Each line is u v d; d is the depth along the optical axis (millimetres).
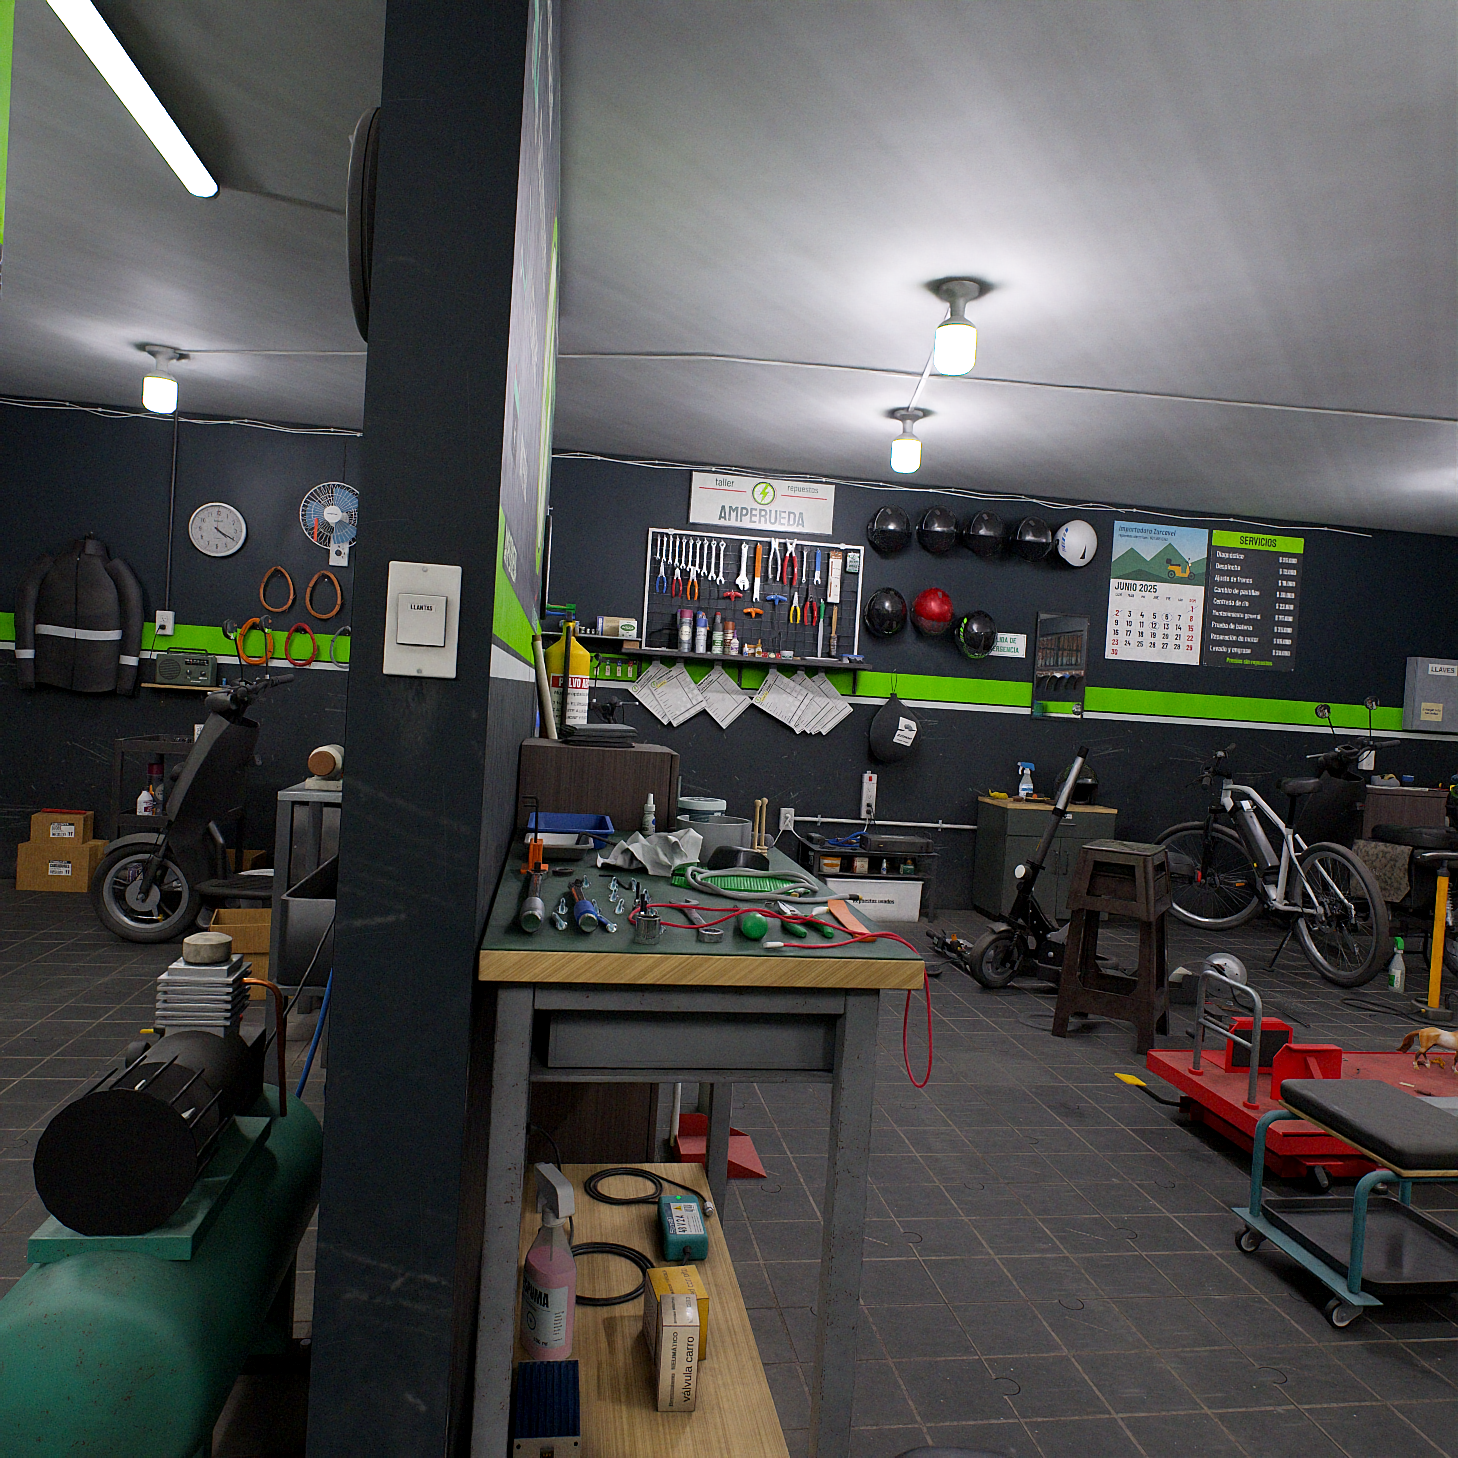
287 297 3664
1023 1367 1888
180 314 3916
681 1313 1442
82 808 5426
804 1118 2951
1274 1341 2018
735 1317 1641
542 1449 1288
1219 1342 2003
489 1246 1180
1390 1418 1811
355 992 1111
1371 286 3015
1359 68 2034
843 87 2204
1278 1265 2305
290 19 2092
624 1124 2201
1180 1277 2230
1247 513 6306
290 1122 1743
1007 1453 1666
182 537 5462
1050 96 2190
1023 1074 3425
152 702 5463
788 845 6009
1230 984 2875
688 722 5898
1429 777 6635
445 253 1102
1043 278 3103
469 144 1103
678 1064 1268
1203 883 6013
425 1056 1124
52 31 2184
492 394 1114
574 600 5781
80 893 5164
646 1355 1533
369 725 1105
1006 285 3171
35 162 2773
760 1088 3156
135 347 4368
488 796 1221
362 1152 1117
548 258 2169
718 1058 1276
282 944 2454
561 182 2699
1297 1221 2344
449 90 1098
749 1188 2509
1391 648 6567
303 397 5001
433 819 1118
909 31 2008
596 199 2781
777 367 4095
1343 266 2898
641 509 5823
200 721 5502
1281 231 2718
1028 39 2009
